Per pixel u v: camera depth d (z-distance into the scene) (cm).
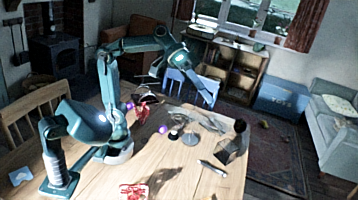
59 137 30.5
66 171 35.3
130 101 122.1
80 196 66.9
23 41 188.5
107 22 355.1
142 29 310.3
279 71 300.4
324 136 198.9
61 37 237.0
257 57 300.6
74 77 255.8
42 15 216.5
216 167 89.6
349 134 161.6
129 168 81.1
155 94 134.2
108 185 72.8
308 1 246.7
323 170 184.9
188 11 305.4
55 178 33.7
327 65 272.9
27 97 87.1
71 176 38.0
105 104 72.3
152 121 109.5
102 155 73.0
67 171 35.6
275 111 284.9
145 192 73.3
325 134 198.1
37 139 83.9
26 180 66.8
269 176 187.6
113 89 68.7
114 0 346.7
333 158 176.7
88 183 71.8
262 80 290.3
